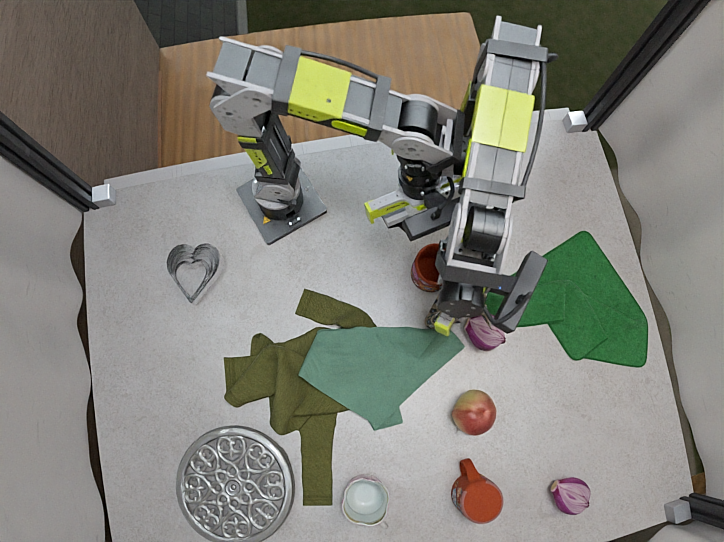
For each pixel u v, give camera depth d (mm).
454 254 646
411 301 972
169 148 1862
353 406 902
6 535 583
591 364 953
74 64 1197
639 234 3543
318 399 903
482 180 588
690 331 906
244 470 866
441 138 690
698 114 759
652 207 973
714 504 796
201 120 1893
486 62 576
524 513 883
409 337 927
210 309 957
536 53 569
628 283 994
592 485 898
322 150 1045
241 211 1005
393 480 893
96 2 1343
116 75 1490
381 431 913
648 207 986
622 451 914
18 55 927
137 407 908
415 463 901
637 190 992
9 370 671
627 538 1403
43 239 873
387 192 1024
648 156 926
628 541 1377
